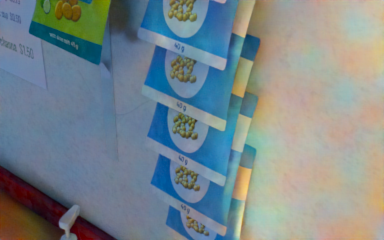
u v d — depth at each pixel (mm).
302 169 815
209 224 839
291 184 836
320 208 817
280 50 772
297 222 853
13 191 1333
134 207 1090
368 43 691
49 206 1253
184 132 809
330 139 769
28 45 1128
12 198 1345
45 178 1257
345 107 739
